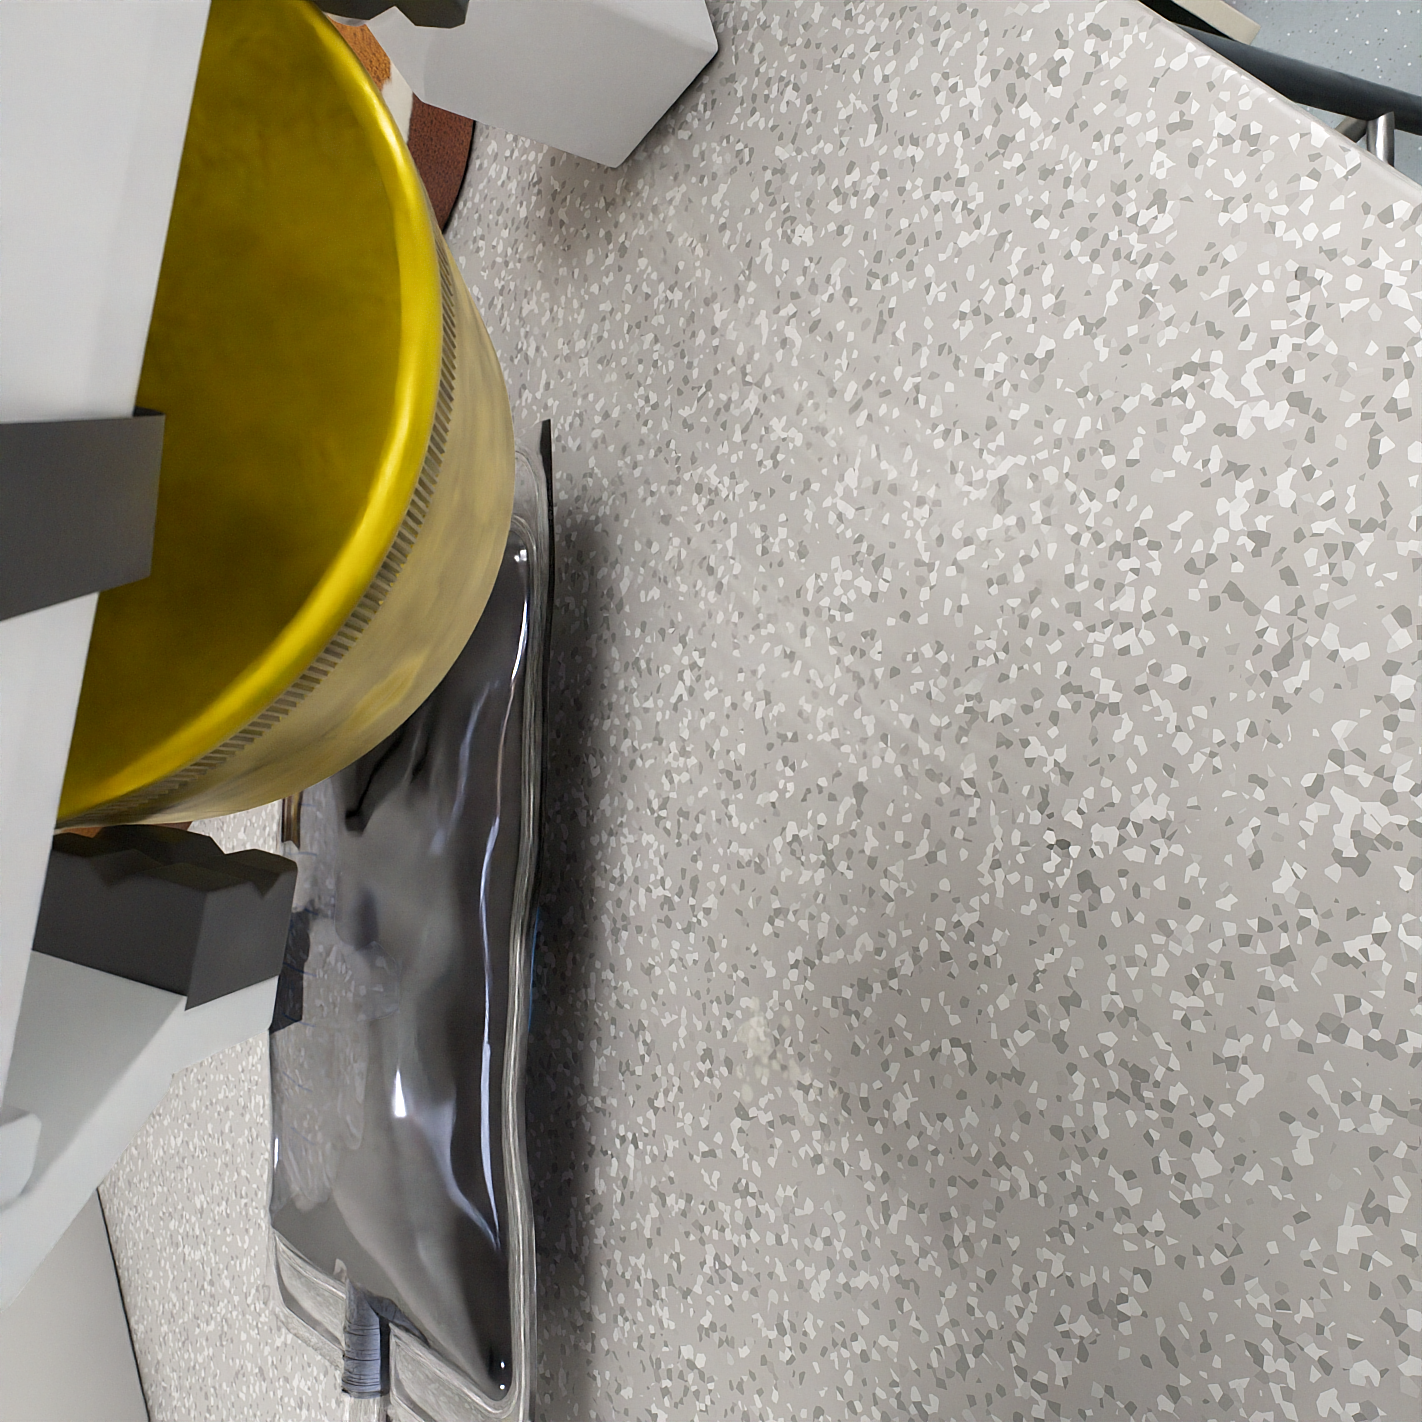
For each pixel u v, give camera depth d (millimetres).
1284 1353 224
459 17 124
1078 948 257
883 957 292
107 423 74
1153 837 246
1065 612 263
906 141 300
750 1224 317
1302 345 231
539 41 330
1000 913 270
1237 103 243
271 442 105
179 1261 558
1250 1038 231
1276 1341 225
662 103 357
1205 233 246
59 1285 591
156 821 137
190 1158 556
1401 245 220
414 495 108
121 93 72
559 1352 367
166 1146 575
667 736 349
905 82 301
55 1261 598
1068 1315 254
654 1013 346
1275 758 231
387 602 116
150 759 104
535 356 403
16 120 66
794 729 315
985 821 274
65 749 80
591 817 370
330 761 143
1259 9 1239
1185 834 242
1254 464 236
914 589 291
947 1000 278
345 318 106
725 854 330
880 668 297
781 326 326
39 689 76
